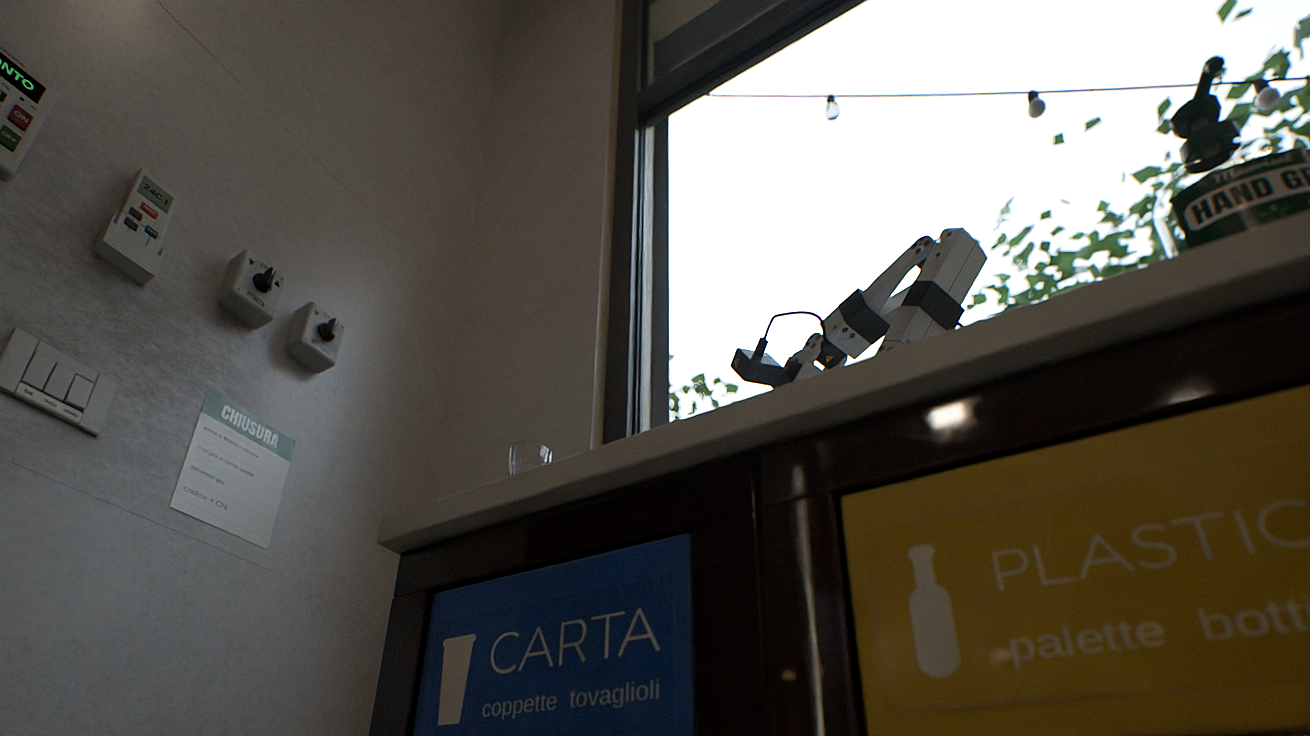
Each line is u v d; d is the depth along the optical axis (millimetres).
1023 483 406
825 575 448
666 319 1641
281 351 1148
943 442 437
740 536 493
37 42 908
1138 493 372
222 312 1067
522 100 1791
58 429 847
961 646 392
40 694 783
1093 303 398
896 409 464
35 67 901
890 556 433
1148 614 350
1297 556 327
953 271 671
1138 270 391
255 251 1140
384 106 1492
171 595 925
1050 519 391
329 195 1305
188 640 933
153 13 1060
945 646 396
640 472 558
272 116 1223
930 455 439
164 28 1072
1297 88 7389
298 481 1129
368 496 1251
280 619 1056
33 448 821
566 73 1715
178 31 1092
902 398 461
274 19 1268
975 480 422
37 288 855
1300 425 345
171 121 1053
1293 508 334
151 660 889
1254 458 350
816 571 452
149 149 1014
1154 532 361
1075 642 363
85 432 872
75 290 892
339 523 1185
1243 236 368
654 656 500
